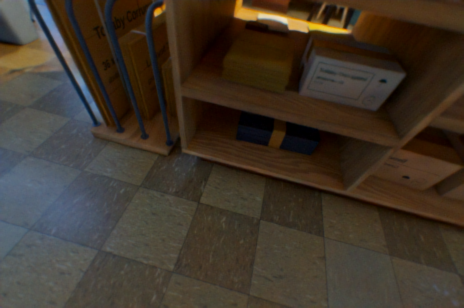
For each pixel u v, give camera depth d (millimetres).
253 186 792
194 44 544
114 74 777
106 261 575
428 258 691
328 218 743
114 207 675
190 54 534
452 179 689
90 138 848
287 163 733
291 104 531
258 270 606
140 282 553
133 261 583
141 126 783
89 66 660
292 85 594
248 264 613
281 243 665
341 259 655
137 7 808
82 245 593
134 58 686
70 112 931
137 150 837
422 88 464
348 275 627
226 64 528
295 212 742
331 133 871
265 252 641
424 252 703
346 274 628
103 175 746
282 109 512
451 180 691
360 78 499
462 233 769
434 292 625
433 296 617
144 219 662
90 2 607
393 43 621
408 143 648
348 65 483
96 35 656
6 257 553
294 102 538
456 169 624
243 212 718
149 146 812
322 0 331
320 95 553
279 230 692
